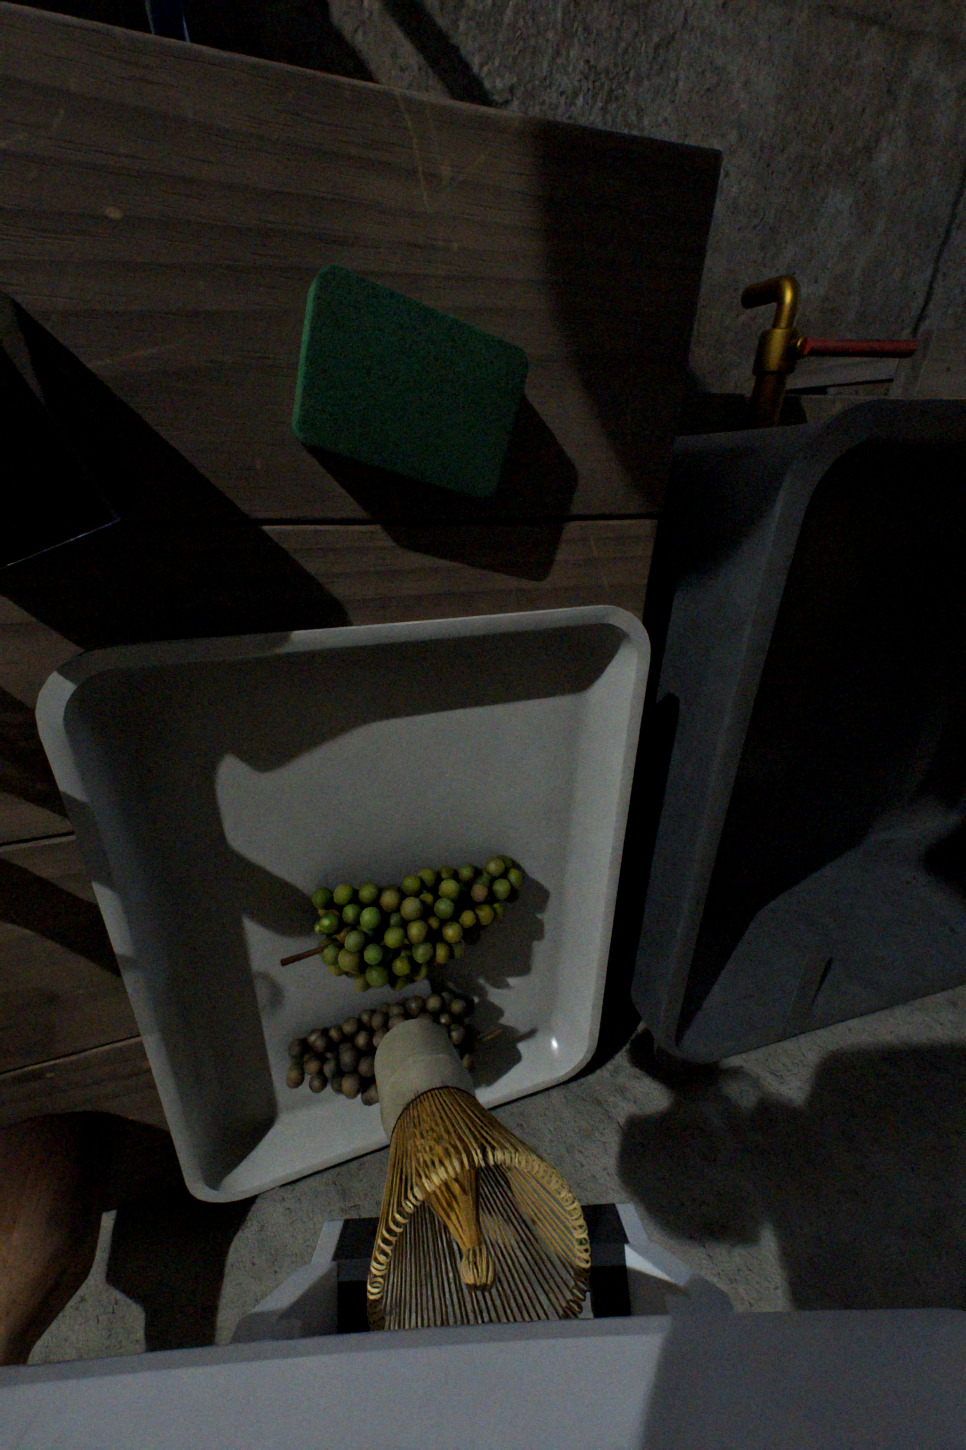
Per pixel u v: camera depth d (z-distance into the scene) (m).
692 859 0.434
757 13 0.963
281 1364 0.117
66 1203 0.371
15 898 0.344
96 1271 0.449
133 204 0.244
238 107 0.242
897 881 0.750
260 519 0.302
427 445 0.282
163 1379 0.116
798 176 1.077
